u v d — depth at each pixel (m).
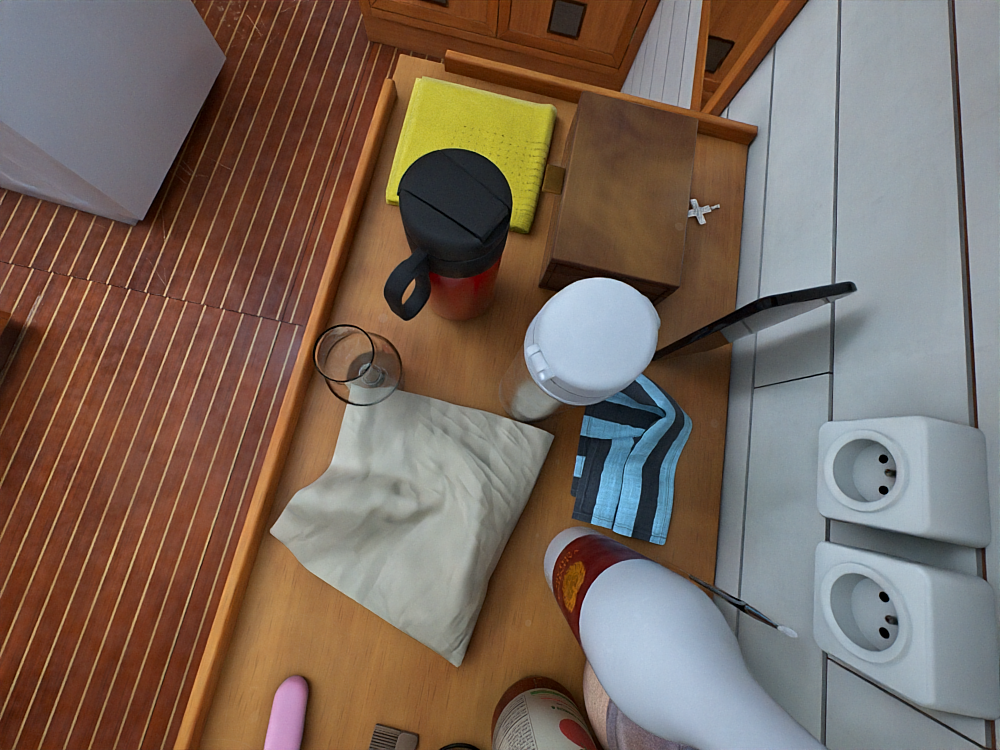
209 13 1.351
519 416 0.375
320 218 1.240
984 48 0.254
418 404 0.398
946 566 0.218
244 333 1.152
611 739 0.281
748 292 0.440
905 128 0.296
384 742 0.340
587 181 0.388
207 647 0.329
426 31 1.312
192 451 1.079
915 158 0.284
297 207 1.241
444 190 0.266
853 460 0.258
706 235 0.468
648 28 1.167
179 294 1.158
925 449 0.209
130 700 0.959
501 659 0.363
